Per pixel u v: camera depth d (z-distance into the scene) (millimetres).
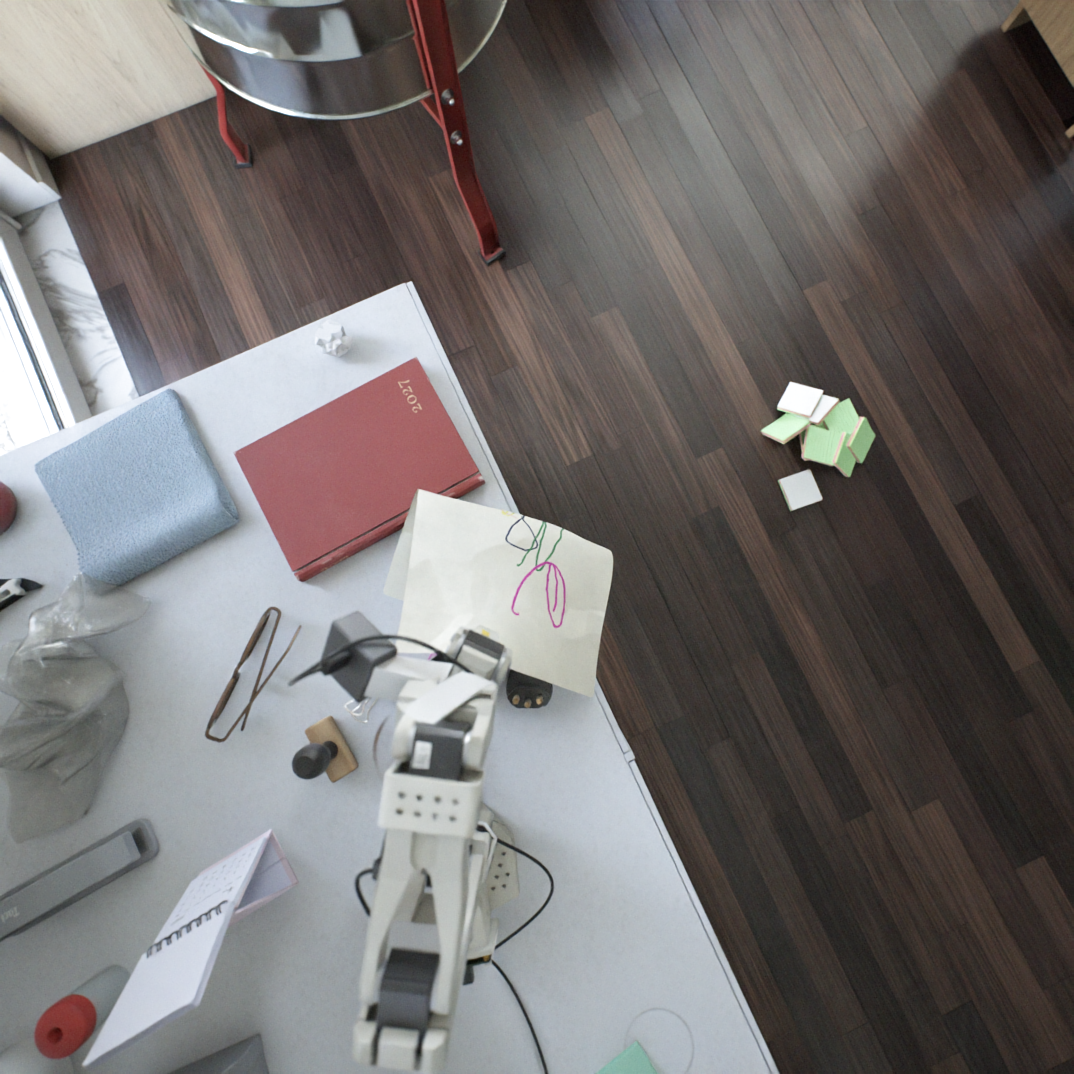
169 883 579
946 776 1319
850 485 1399
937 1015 1261
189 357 1441
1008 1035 1257
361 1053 332
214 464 630
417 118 1518
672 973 568
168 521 600
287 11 877
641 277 1464
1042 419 1418
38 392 1342
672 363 1437
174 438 622
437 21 954
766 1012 1261
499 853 567
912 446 1411
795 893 1290
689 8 1554
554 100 1523
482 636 433
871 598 1367
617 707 1338
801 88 1526
